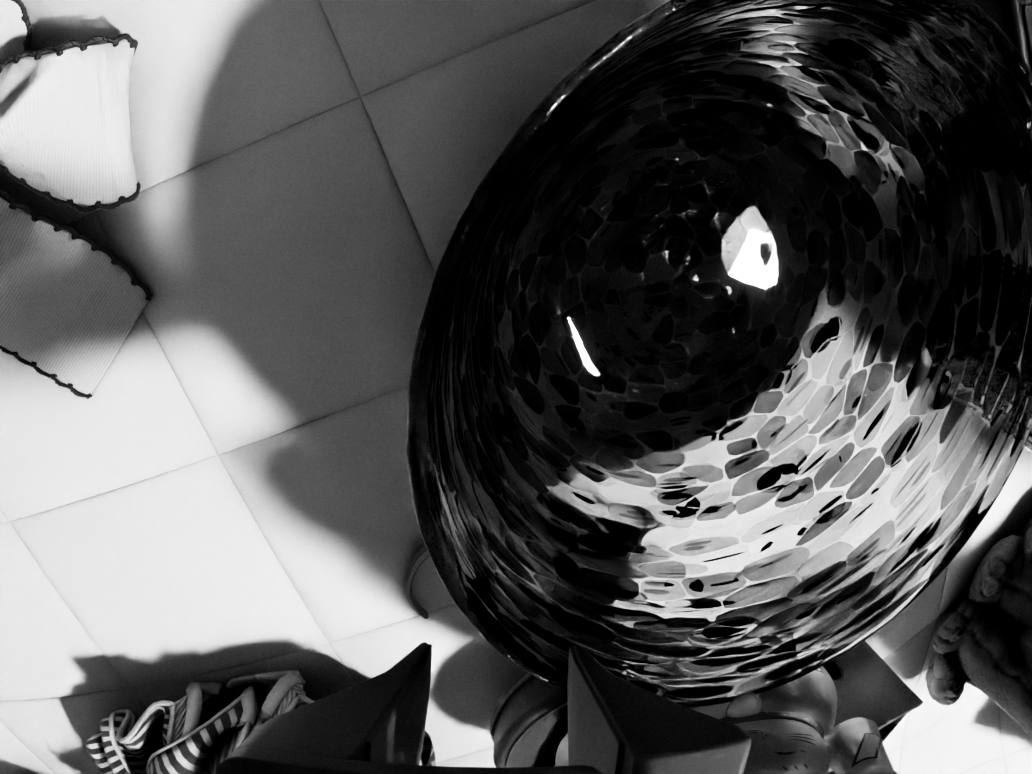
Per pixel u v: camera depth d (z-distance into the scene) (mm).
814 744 142
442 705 325
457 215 284
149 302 289
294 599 312
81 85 245
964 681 290
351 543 307
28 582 312
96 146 254
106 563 309
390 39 273
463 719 327
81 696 325
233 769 90
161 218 283
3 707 329
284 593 312
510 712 288
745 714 179
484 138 280
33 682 324
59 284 274
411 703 134
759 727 165
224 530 306
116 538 307
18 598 314
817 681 194
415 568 303
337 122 278
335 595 312
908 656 338
